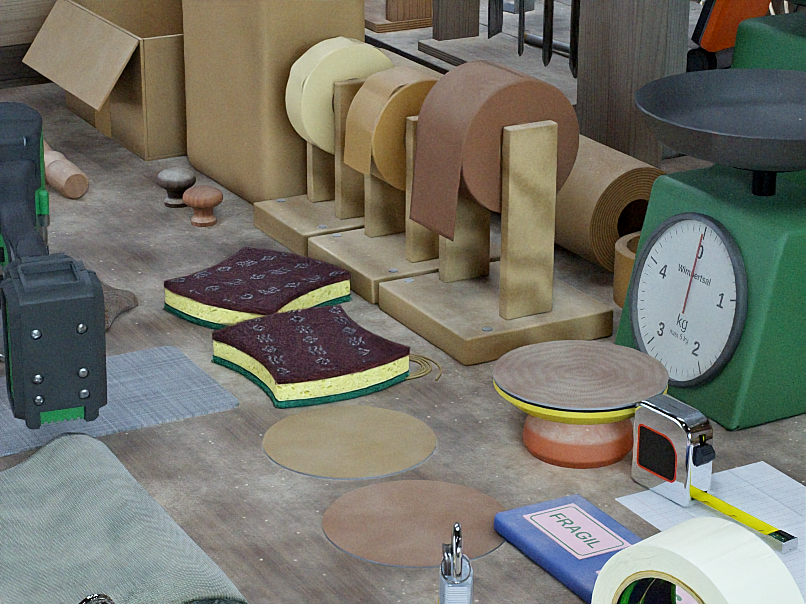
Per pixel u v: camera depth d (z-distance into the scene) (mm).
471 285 1689
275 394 1511
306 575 1265
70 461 1366
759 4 2303
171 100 2100
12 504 1339
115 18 2295
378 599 1236
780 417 1484
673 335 1524
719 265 1483
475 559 1285
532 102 1580
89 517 1303
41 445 1440
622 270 1696
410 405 1514
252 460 1423
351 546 1297
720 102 1572
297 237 1824
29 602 1216
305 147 1922
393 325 1669
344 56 1819
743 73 1580
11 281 1345
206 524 1330
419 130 1617
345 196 1845
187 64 2042
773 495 1371
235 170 1982
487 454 1433
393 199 1801
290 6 1865
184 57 2046
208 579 1222
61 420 1381
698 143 1429
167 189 1952
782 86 1575
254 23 1881
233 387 1546
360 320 1679
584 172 1772
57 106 2312
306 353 1544
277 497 1368
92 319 1347
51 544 1286
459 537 1182
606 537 1281
